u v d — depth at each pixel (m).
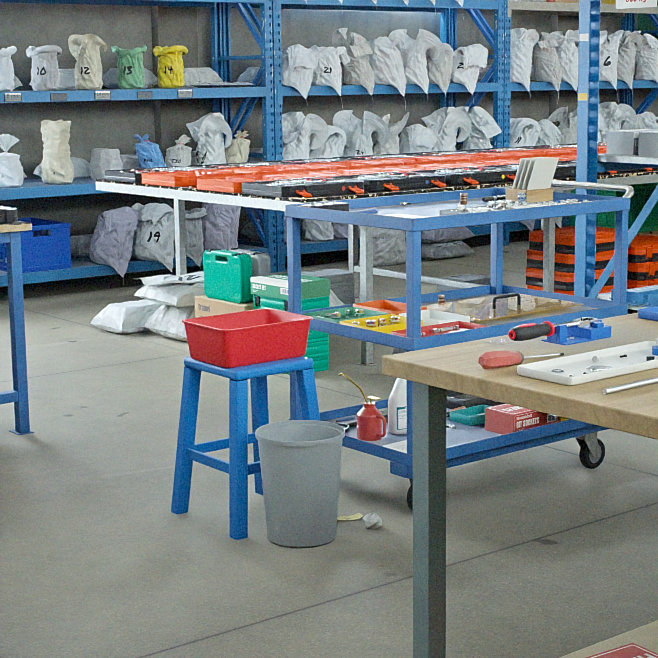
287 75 8.984
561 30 11.363
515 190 4.589
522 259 9.628
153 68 9.176
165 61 8.562
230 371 3.886
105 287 8.573
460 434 4.320
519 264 9.381
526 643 3.167
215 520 4.068
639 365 2.151
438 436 2.306
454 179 6.416
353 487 4.377
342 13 10.080
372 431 4.252
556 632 3.227
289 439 3.970
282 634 3.234
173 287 6.699
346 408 4.559
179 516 4.109
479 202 4.644
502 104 10.199
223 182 6.160
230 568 3.671
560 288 7.070
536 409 2.041
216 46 9.291
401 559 3.724
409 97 10.569
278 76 8.952
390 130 9.523
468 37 10.858
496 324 4.296
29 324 7.323
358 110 10.284
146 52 9.141
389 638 3.204
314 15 9.931
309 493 3.783
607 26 11.811
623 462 4.619
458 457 4.128
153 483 4.444
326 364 6.098
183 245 7.289
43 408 5.465
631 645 2.422
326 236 9.404
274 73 8.930
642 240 7.575
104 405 5.503
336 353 6.473
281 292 5.986
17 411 5.064
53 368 6.212
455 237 9.700
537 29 11.307
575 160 7.320
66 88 8.488
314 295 6.016
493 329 4.106
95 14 8.881
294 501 3.787
